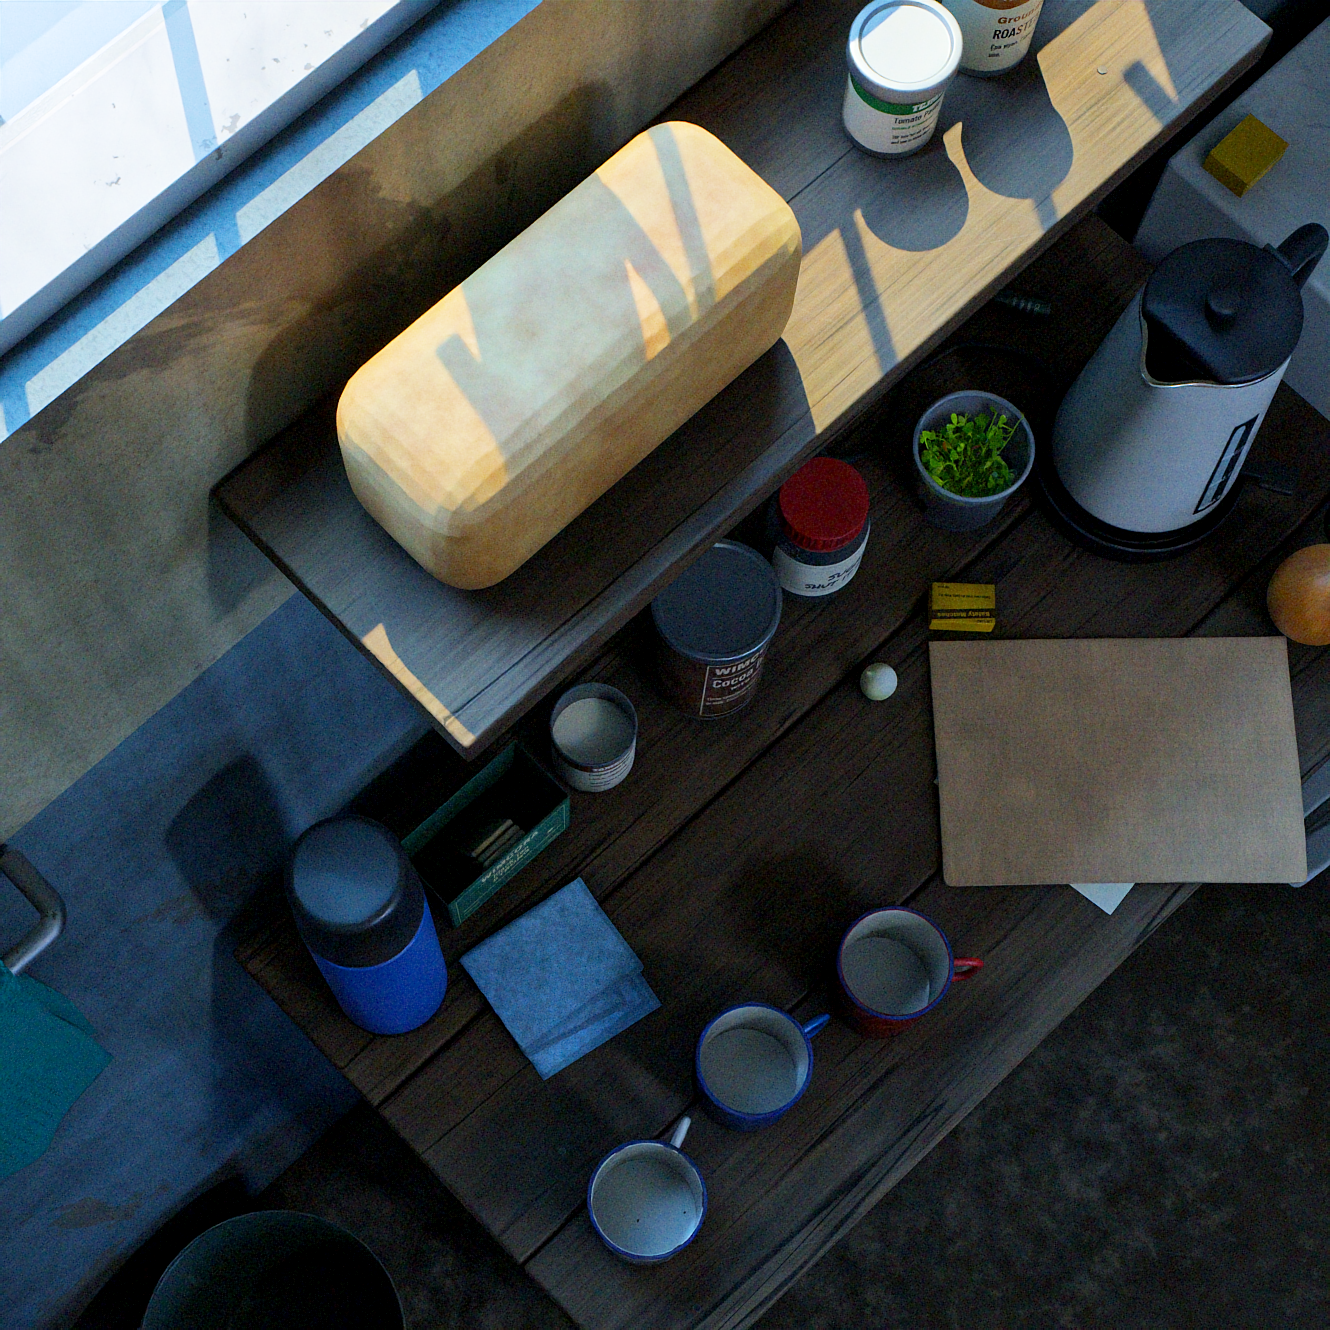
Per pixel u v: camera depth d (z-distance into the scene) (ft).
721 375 2.951
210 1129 6.046
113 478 2.842
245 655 3.628
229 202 2.649
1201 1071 7.387
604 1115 4.561
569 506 2.898
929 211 3.164
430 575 3.022
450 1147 4.545
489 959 4.617
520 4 2.719
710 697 4.630
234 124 2.601
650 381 2.797
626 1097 4.570
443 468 2.716
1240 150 5.033
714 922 4.666
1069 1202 7.276
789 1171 4.531
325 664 3.938
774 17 3.263
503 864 4.524
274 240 2.683
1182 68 3.224
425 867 4.691
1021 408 4.972
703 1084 4.303
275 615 3.593
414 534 2.832
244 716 3.835
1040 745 4.747
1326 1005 7.443
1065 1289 7.203
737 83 3.220
